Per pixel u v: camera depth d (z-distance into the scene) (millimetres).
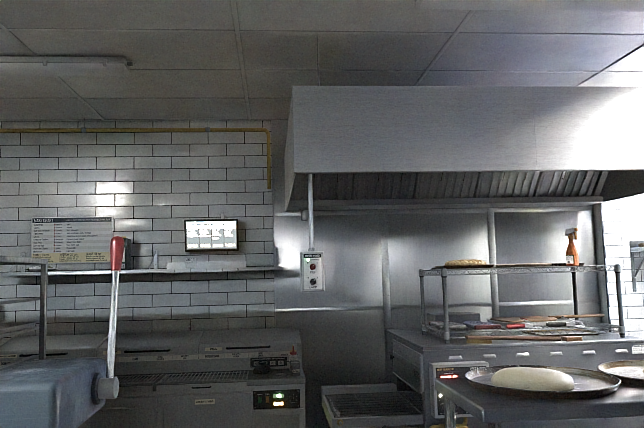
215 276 4752
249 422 3858
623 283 4898
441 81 4037
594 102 3169
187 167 4824
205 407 3845
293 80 3940
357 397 3677
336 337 4779
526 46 3441
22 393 1382
